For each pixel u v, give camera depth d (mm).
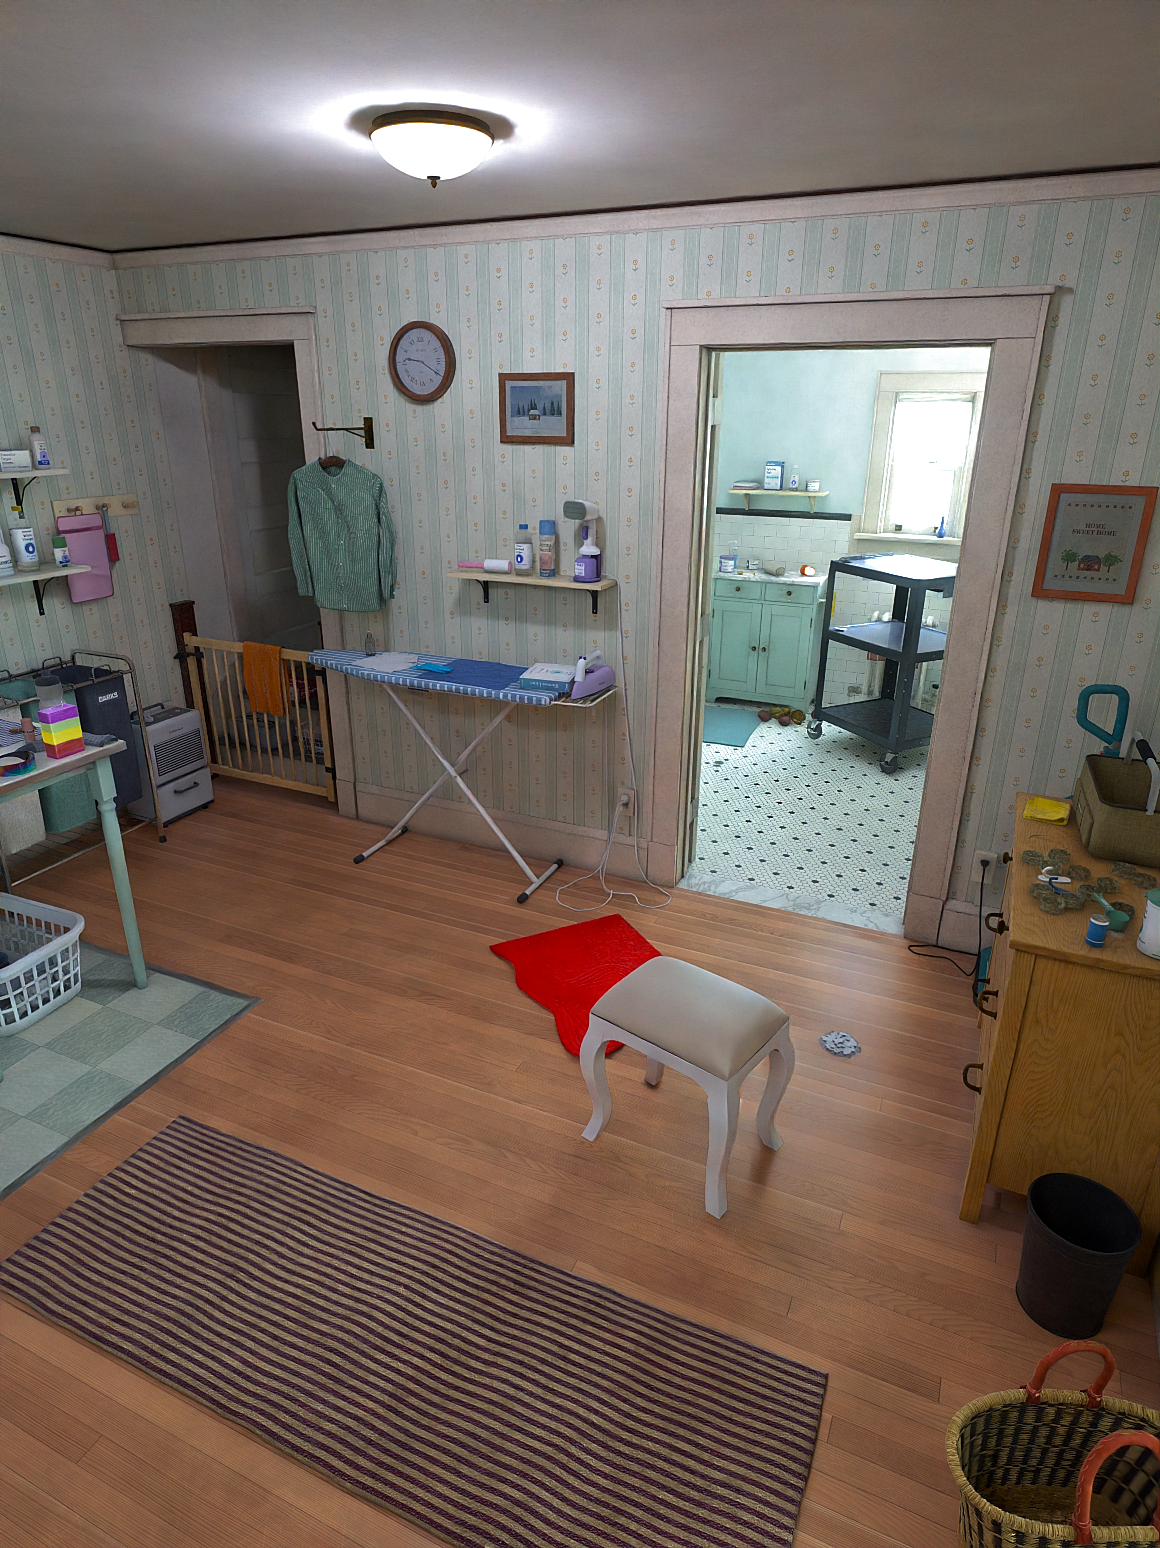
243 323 3774
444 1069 2765
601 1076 2433
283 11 1534
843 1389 1870
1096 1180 2084
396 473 3731
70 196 2914
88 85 1897
